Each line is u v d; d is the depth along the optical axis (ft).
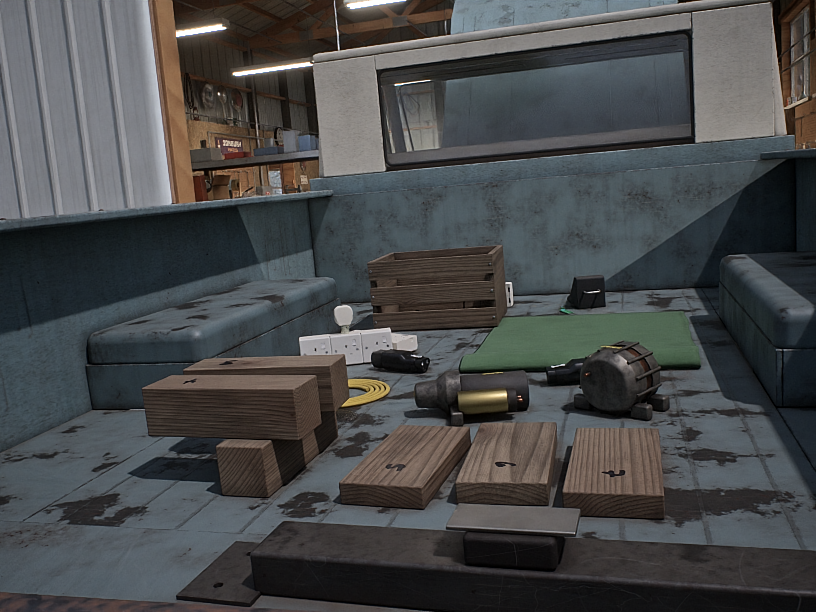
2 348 5.374
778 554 2.561
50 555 3.445
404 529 3.003
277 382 4.214
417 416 5.307
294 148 21.334
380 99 10.425
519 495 3.721
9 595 2.519
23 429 5.530
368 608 2.790
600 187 9.607
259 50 39.781
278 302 7.231
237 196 32.670
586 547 2.731
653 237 9.546
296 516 3.838
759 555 2.566
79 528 3.715
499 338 7.547
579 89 15.114
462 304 9.161
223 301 7.330
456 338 7.784
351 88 10.477
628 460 3.858
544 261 9.961
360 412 5.520
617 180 9.538
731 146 9.344
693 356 5.869
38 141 13.482
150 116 12.811
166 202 12.987
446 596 2.699
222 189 22.893
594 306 8.780
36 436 5.621
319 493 4.106
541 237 9.915
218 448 4.132
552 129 14.880
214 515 3.936
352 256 10.655
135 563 3.300
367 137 10.542
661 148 9.562
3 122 13.617
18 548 3.546
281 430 4.113
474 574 2.651
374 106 10.437
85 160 13.212
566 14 16.032
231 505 4.047
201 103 34.028
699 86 9.317
